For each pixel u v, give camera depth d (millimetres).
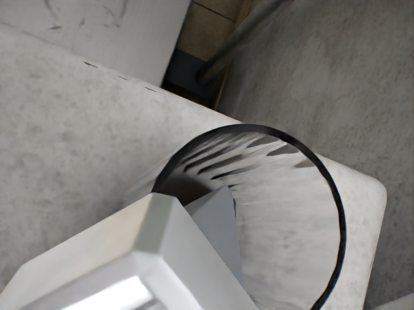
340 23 582
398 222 347
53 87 211
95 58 953
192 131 231
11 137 203
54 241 204
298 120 597
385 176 382
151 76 989
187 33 1152
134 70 978
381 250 353
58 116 211
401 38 435
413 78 395
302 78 637
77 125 213
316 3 693
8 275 196
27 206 202
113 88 221
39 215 203
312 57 630
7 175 201
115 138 218
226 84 1074
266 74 803
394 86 417
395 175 370
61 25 938
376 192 265
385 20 477
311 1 718
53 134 209
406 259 325
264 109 744
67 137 211
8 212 199
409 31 427
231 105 958
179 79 1057
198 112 236
